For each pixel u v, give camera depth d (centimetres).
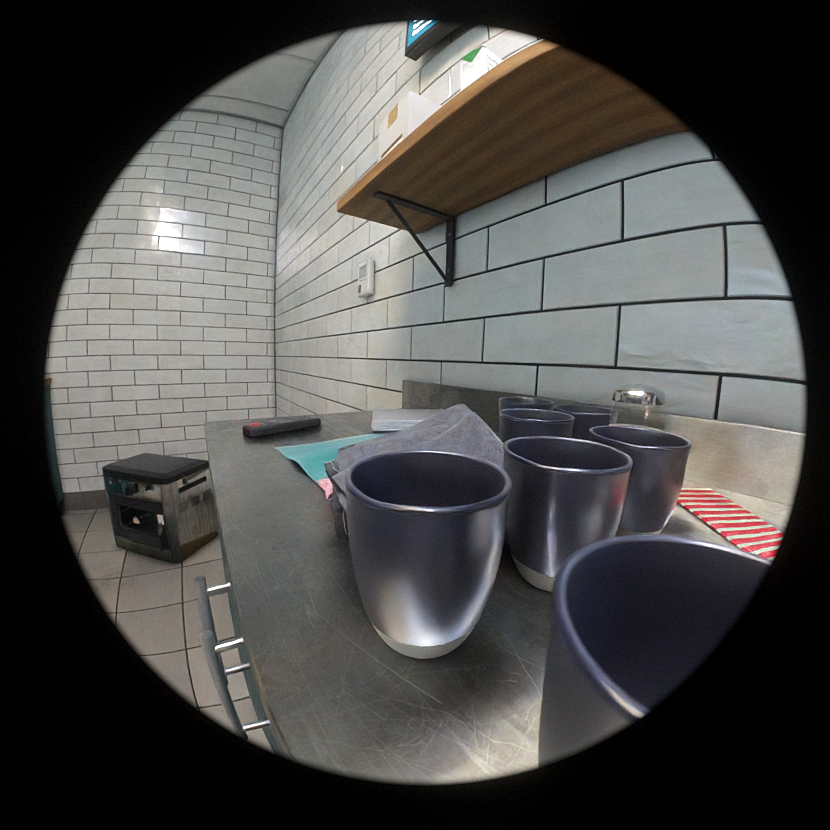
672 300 44.7
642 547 10.5
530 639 17.2
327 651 16.0
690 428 42.2
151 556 152.2
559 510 18.8
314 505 33.4
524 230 64.8
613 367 52.7
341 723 12.0
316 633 17.1
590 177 52.6
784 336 33.1
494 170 58.2
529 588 21.7
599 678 5.4
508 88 37.3
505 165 56.2
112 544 157.3
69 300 171.4
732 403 39.0
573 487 18.3
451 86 78.7
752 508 32.5
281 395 245.3
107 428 196.7
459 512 12.9
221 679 26.6
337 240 144.2
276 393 259.7
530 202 63.0
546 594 21.0
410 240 97.8
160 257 203.3
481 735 11.7
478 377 77.7
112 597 116.9
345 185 135.9
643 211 46.4
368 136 117.5
